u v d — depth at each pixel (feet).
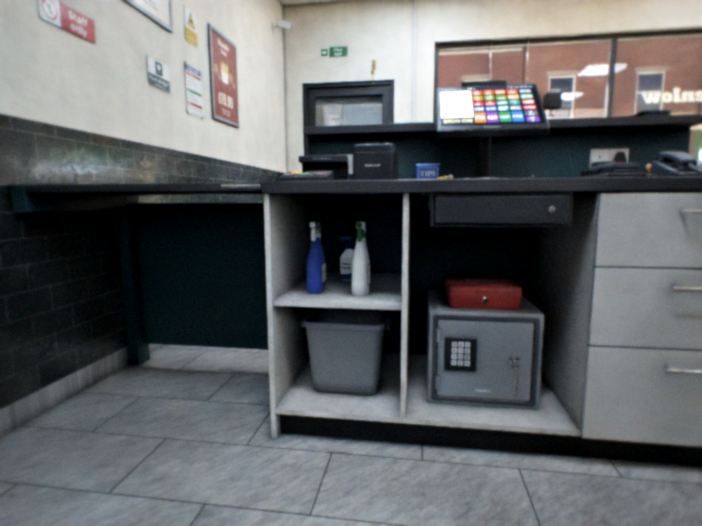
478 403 5.050
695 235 4.043
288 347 5.501
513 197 4.255
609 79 14.345
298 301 4.874
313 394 5.399
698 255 4.063
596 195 4.200
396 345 6.901
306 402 5.186
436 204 4.377
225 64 10.890
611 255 4.180
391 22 14.866
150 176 7.992
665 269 4.123
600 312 4.267
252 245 6.991
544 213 4.231
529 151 6.114
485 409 4.992
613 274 4.200
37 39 5.593
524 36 14.345
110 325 7.018
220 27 10.661
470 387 5.045
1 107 5.129
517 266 6.449
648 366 4.267
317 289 5.242
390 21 14.867
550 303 5.591
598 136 5.953
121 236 7.129
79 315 6.370
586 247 4.427
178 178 8.922
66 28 6.022
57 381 5.978
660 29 13.806
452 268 6.600
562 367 5.089
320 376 5.387
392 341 6.902
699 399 4.236
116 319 7.155
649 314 4.200
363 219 6.707
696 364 4.196
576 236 4.712
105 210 6.860
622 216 4.117
